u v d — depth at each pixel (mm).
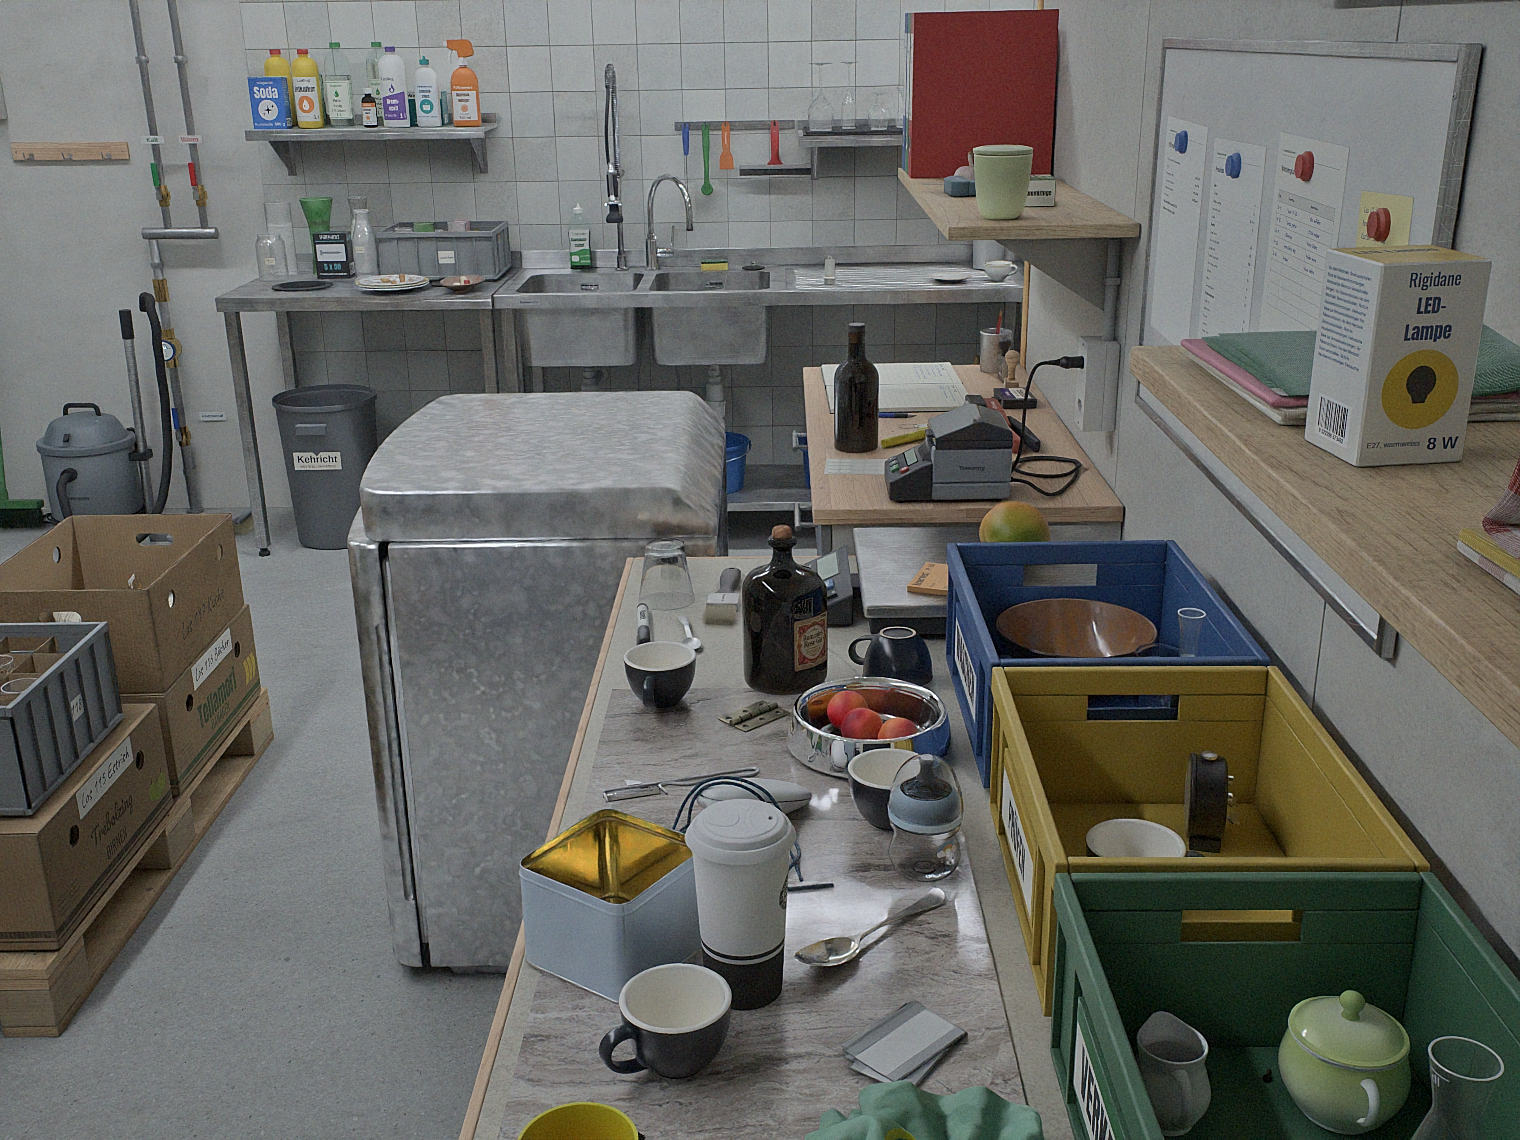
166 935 3010
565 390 5550
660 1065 1206
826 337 5463
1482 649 613
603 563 2547
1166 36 2173
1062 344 2986
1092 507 2447
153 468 5695
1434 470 855
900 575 2182
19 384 5596
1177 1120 1117
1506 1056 1063
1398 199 1334
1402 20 1356
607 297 4829
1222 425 959
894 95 5175
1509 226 1159
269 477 5697
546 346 4951
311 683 4164
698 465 2749
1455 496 808
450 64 5171
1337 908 1200
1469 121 1215
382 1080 2580
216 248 5409
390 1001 2789
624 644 2109
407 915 2786
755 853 1249
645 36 5126
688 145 5203
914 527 2390
